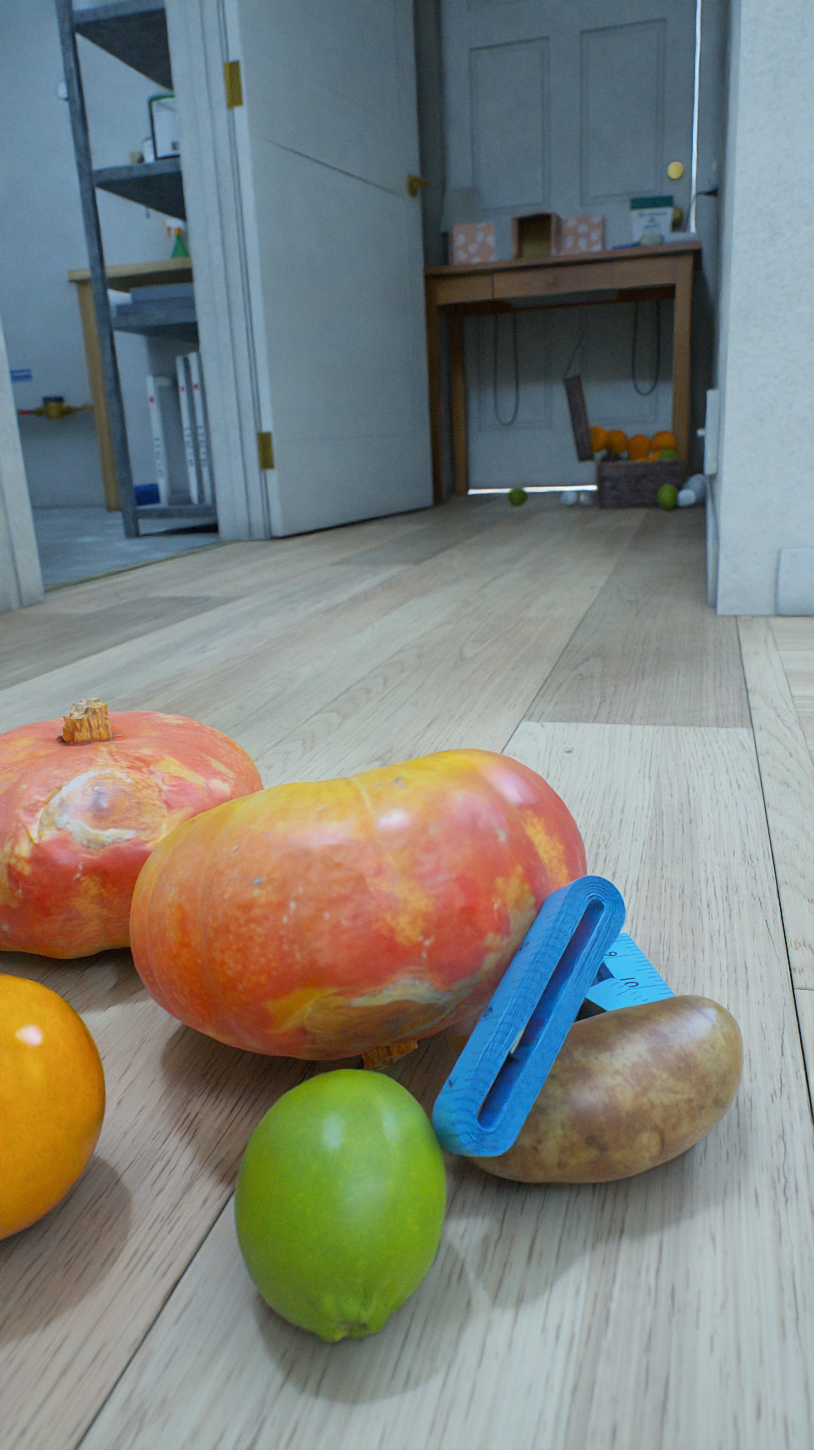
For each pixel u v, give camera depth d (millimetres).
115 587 1782
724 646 1082
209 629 1331
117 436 2654
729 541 1229
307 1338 274
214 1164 342
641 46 3409
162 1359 270
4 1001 295
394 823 315
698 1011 333
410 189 2921
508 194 3662
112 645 1255
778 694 885
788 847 570
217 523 3099
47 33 3939
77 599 1660
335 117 2537
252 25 2201
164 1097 378
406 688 970
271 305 2356
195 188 2295
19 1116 278
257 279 2313
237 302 2347
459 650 1127
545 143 3583
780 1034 398
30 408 4448
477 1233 307
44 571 2073
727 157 1819
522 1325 275
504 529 2468
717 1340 267
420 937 303
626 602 1377
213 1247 307
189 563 2090
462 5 3520
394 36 2777
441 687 967
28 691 1035
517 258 3321
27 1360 271
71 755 467
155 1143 354
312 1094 281
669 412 3728
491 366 3859
